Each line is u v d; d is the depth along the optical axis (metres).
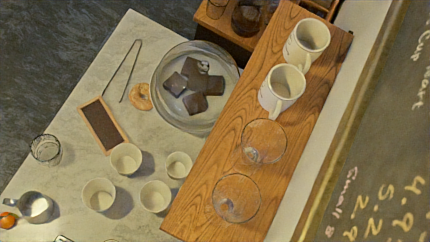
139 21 1.672
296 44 1.070
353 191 0.597
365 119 0.702
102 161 1.497
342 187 0.644
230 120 1.079
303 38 1.164
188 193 1.010
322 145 0.950
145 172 1.510
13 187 1.428
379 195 0.516
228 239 0.995
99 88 1.570
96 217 1.442
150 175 1.509
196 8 2.783
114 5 2.697
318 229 0.650
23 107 2.429
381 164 0.555
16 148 2.360
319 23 1.092
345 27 1.428
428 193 0.420
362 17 1.250
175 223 0.986
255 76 1.125
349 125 0.714
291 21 1.190
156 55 1.643
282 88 1.119
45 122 2.424
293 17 1.194
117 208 1.461
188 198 1.007
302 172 0.994
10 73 2.472
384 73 0.731
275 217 1.021
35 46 2.541
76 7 2.653
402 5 0.799
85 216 1.437
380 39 0.784
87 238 1.419
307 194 0.869
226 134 1.067
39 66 2.510
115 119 1.531
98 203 1.448
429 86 0.540
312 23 1.102
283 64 1.037
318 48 1.137
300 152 1.084
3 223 1.355
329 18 1.681
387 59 0.755
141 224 1.458
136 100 1.548
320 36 1.119
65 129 1.509
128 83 1.593
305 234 0.650
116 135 1.520
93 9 2.667
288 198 0.995
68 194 1.449
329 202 0.664
